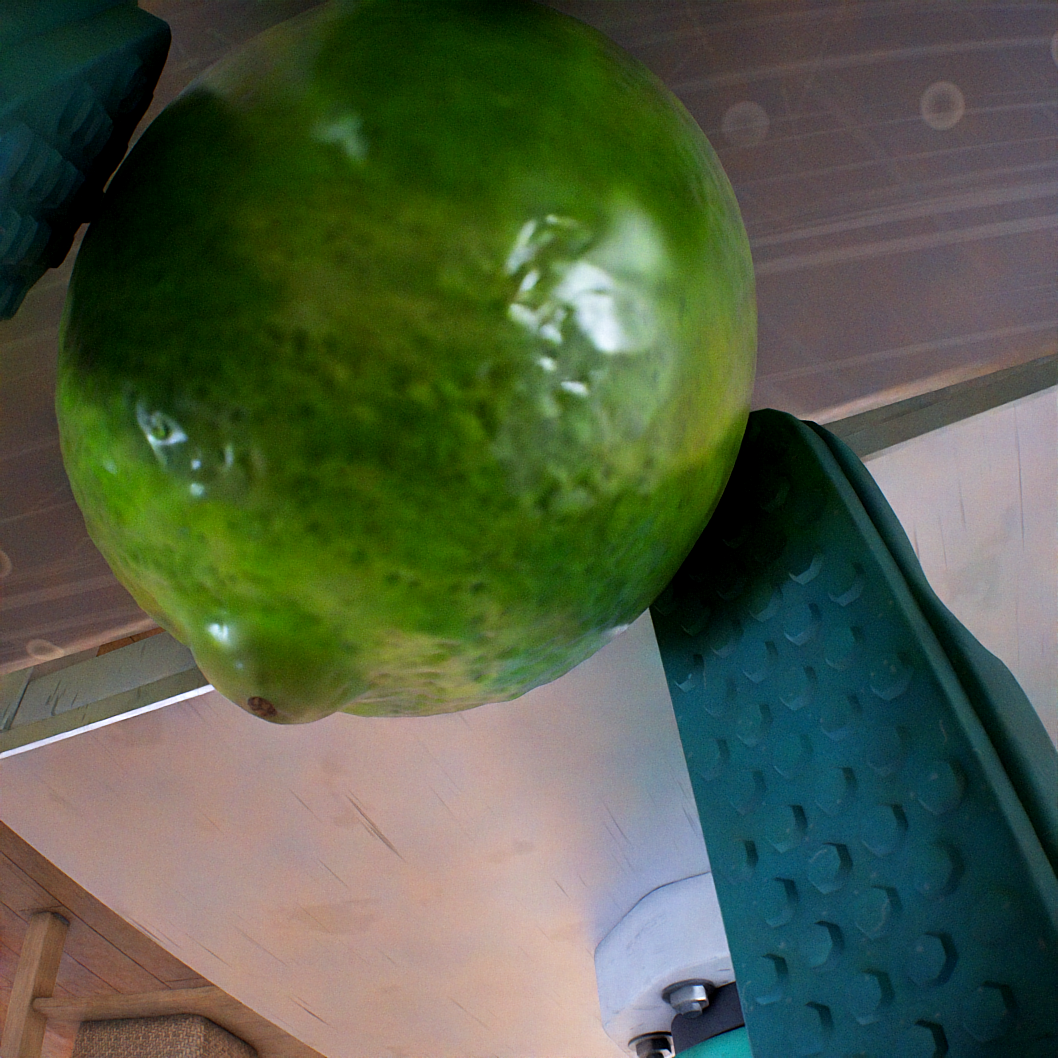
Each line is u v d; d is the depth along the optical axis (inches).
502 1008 19.57
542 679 2.42
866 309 4.18
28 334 3.94
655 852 15.96
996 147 3.71
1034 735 2.01
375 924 16.90
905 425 11.36
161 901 16.19
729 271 2.26
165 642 14.27
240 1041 60.87
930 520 11.86
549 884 16.35
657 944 15.89
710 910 15.87
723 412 2.25
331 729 13.42
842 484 2.62
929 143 3.70
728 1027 15.18
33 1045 56.97
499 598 1.98
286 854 15.32
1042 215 3.91
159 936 17.03
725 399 2.25
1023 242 4.00
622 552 2.11
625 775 14.53
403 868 15.74
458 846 15.41
